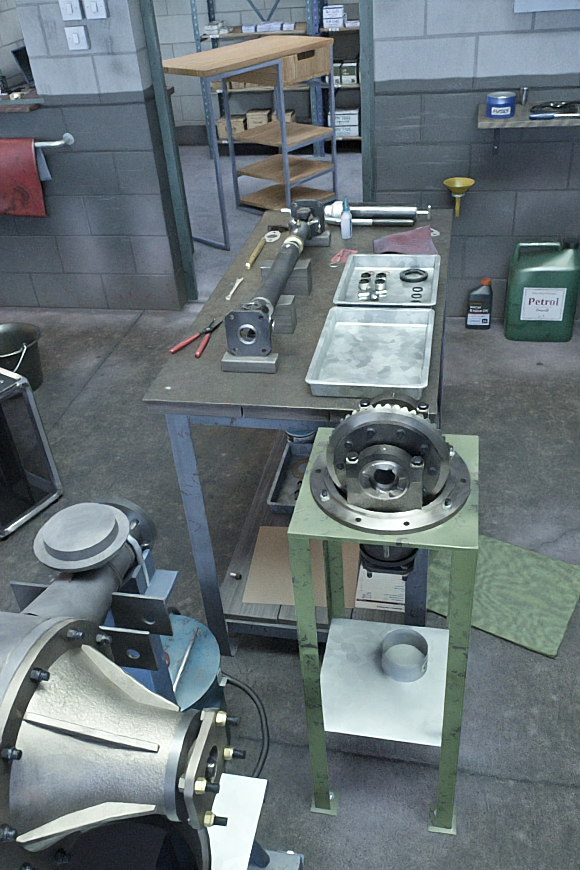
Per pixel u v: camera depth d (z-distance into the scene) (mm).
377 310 1738
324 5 5771
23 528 2571
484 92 3008
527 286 3199
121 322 3820
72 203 3649
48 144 3392
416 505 1209
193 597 2253
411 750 1800
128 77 3252
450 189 3116
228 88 5880
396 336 1702
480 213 3285
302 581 1278
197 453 2849
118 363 3471
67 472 2813
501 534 2372
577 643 2014
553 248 3204
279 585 2048
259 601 2006
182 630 1761
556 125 2750
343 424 1201
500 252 3367
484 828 1638
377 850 1617
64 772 763
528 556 2255
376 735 1505
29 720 755
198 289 4080
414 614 1822
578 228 3239
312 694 1456
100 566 1024
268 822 1685
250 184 5543
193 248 4504
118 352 3559
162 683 1268
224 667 2037
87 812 775
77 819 769
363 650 1676
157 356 3497
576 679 1924
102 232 3707
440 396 2713
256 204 4985
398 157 3218
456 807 1680
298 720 1888
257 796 1299
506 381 3096
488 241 3349
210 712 810
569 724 1824
